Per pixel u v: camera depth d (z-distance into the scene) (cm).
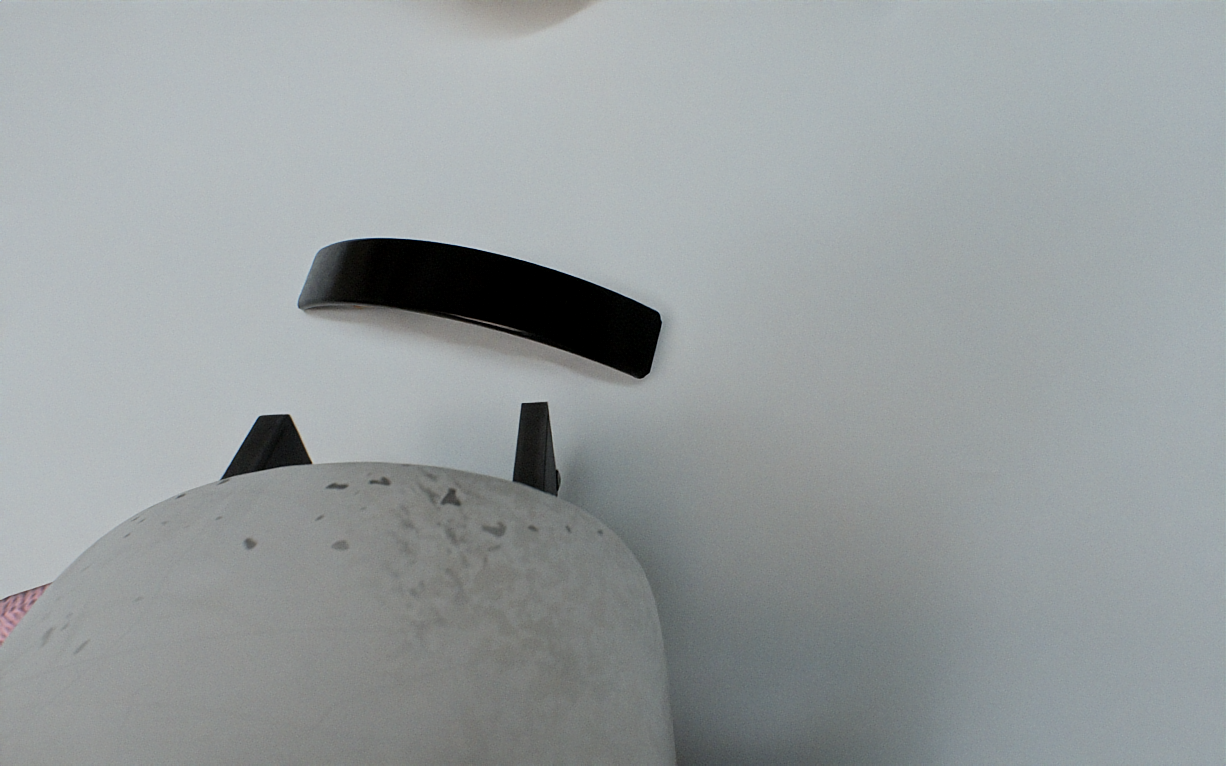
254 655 5.2
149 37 18.9
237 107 17.9
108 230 17.3
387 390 15.4
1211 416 13.6
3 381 16.4
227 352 16.0
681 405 14.6
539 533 6.9
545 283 13.6
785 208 15.7
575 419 14.8
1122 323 14.2
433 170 16.8
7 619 13.9
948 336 14.5
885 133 15.9
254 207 17.0
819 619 13.2
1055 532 13.3
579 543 7.2
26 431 15.9
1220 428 13.5
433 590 5.9
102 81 18.6
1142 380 13.9
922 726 12.6
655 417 14.6
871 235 15.3
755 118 16.4
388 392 15.4
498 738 5.1
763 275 15.3
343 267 14.7
